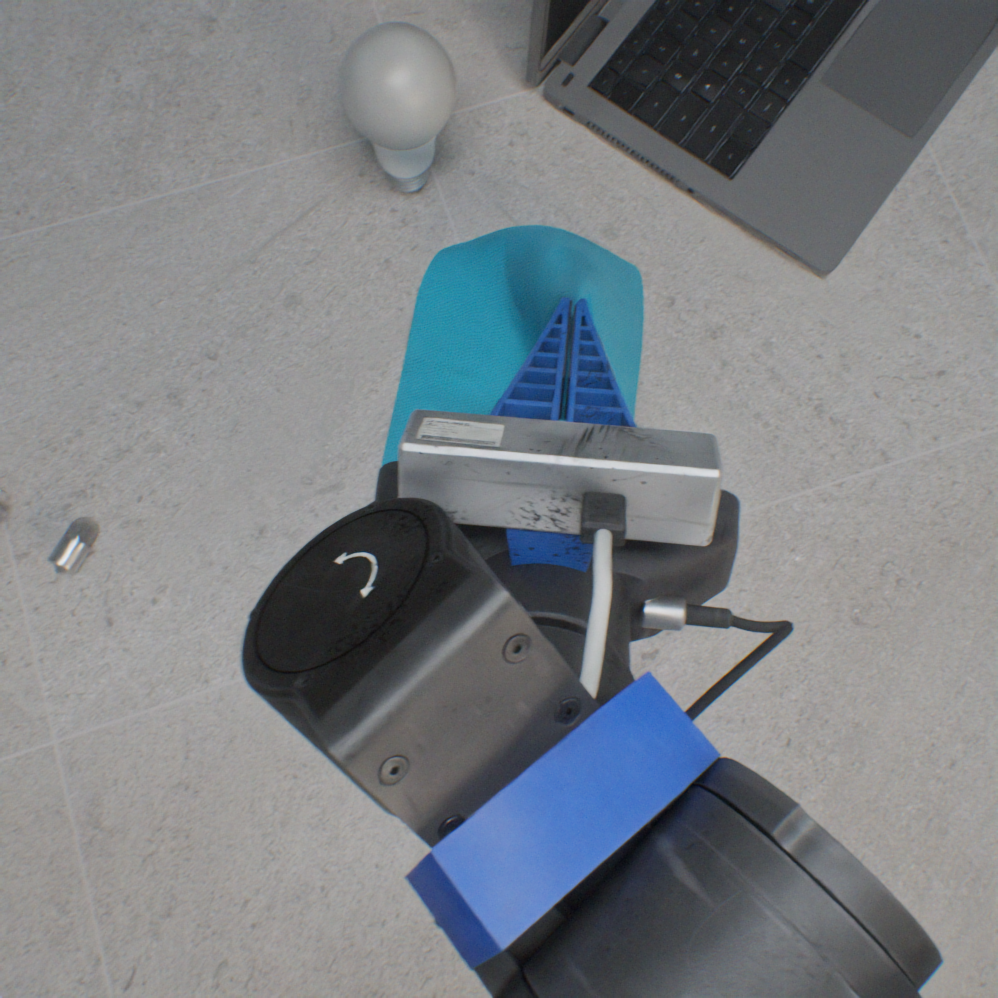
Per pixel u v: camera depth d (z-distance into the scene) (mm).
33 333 593
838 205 606
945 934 524
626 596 318
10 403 583
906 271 611
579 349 427
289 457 578
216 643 552
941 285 609
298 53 640
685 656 555
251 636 238
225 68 636
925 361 598
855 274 610
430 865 212
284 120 629
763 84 627
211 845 528
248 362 591
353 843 529
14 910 520
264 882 524
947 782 541
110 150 622
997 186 625
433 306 600
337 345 595
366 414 585
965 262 613
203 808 532
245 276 604
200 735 541
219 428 581
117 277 602
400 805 202
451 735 203
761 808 198
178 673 548
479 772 209
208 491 573
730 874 192
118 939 517
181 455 577
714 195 606
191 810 532
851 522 574
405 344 595
